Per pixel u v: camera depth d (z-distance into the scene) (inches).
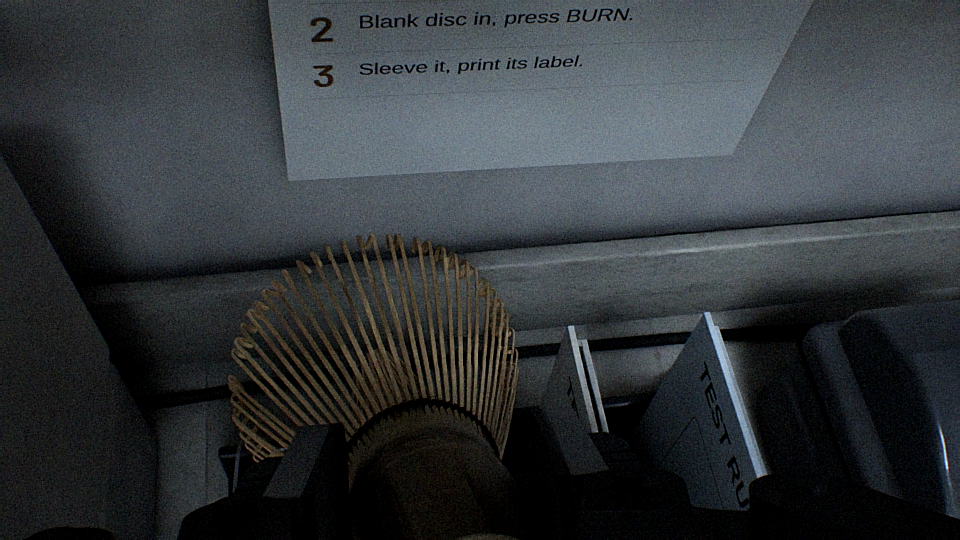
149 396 18.05
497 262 17.23
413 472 5.43
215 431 17.78
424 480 5.32
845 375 15.59
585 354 13.88
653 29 12.92
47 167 13.89
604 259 17.54
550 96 13.78
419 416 6.14
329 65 12.52
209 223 15.72
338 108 13.27
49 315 11.39
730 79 14.11
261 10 12.00
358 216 16.23
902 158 17.44
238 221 15.80
